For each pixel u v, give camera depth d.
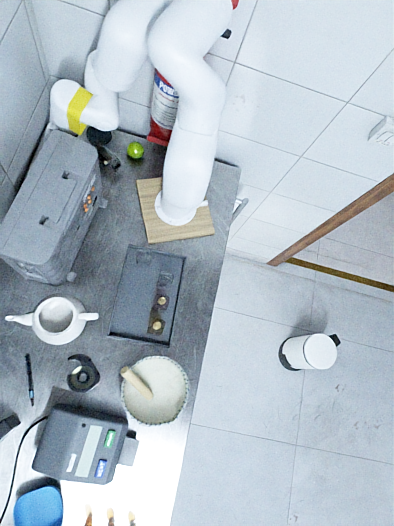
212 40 0.563
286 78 0.867
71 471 0.752
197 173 0.680
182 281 1.012
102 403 0.911
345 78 0.834
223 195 1.149
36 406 0.878
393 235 2.364
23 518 0.803
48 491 0.831
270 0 0.704
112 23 0.573
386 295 2.226
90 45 0.895
